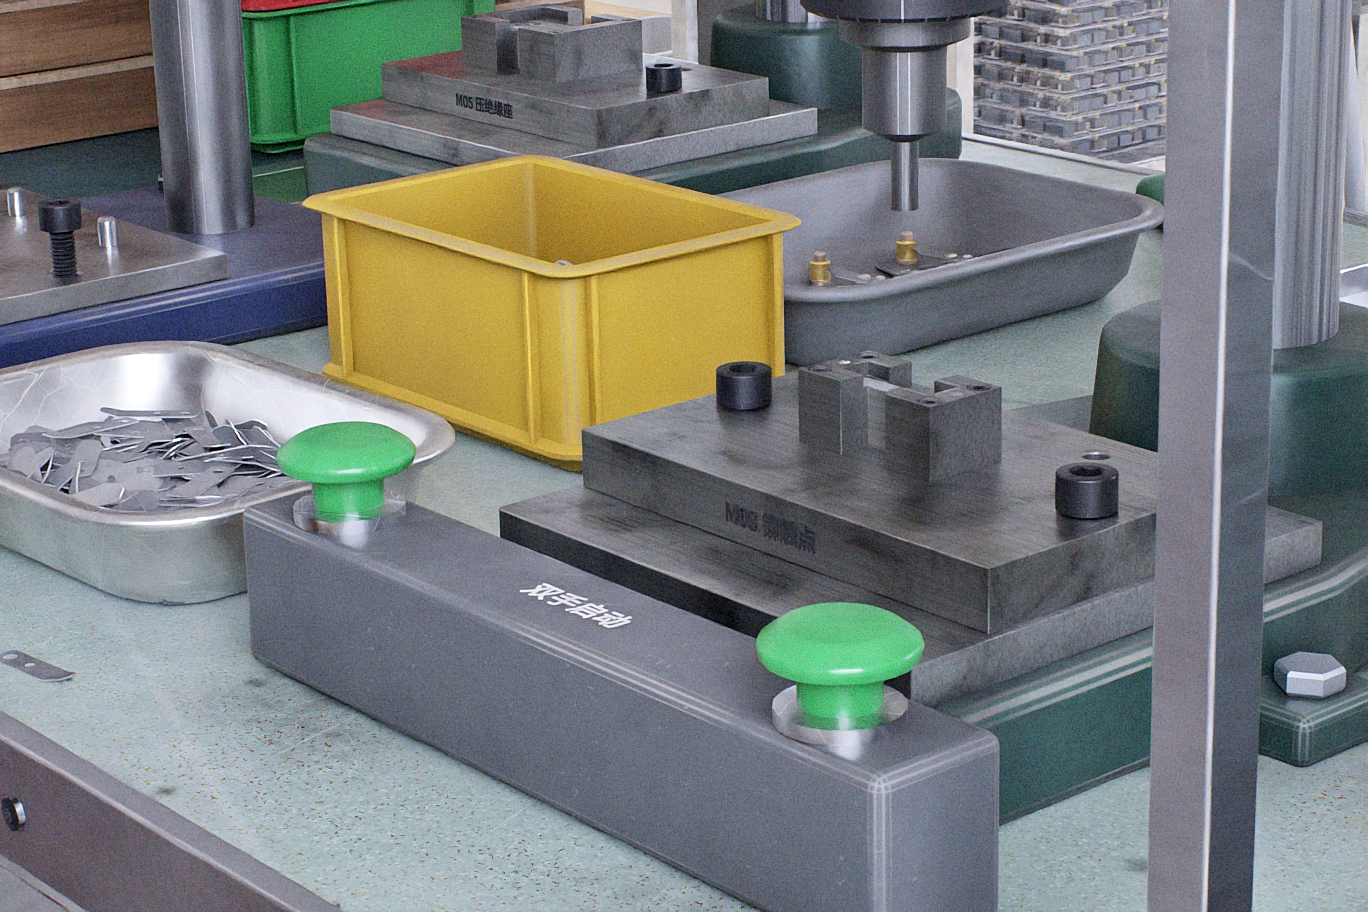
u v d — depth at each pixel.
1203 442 0.440
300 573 0.671
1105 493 0.624
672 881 0.587
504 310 0.830
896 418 0.654
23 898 1.191
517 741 0.618
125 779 0.640
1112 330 0.741
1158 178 1.071
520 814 0.618
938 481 0.652
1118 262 0.977
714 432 0.689
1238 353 0.436
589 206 0.919
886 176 1.058
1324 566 0.665
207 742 0.658
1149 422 0.722
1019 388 0.898
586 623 0.609
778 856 0.559
